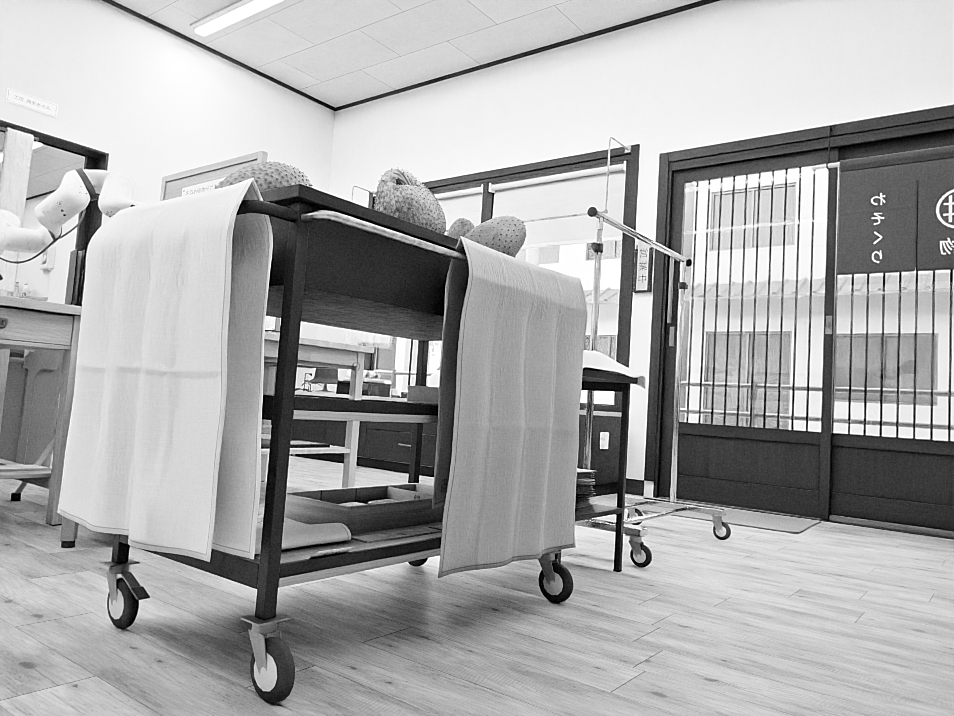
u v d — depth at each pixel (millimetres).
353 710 1144
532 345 1652
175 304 1208
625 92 4765
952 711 1304
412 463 2189
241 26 5198
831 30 4013
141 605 1606
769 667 1473
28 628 1414
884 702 1325
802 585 2243
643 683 1340
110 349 1353
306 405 1235
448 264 1551
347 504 1852
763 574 2367
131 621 1430
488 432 1515
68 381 2423
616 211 4772
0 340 2265
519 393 1574
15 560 1919
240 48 5536
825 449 3832
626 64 4782
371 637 1495
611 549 2623
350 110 6445
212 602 1663
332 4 4823
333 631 1517
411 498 1975
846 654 1591
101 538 2250
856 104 3895
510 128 5320
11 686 1149
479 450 1474
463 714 1156
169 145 5304
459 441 1426
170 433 1188
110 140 4961
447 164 5665
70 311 2408
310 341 3219
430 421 1493
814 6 4082
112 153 4972
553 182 5108
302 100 6278
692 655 1516
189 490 1150
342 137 6474
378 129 6194
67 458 1406
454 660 1394
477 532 1488
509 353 1559
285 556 1351
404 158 5964
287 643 1427
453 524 1412
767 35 4228
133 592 1413
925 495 3581
